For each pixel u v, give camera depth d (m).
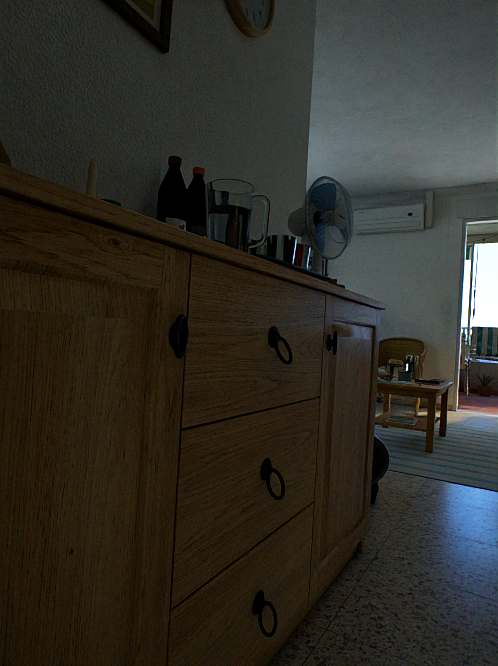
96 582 0.514
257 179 1.638
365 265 5.551
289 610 0.988
